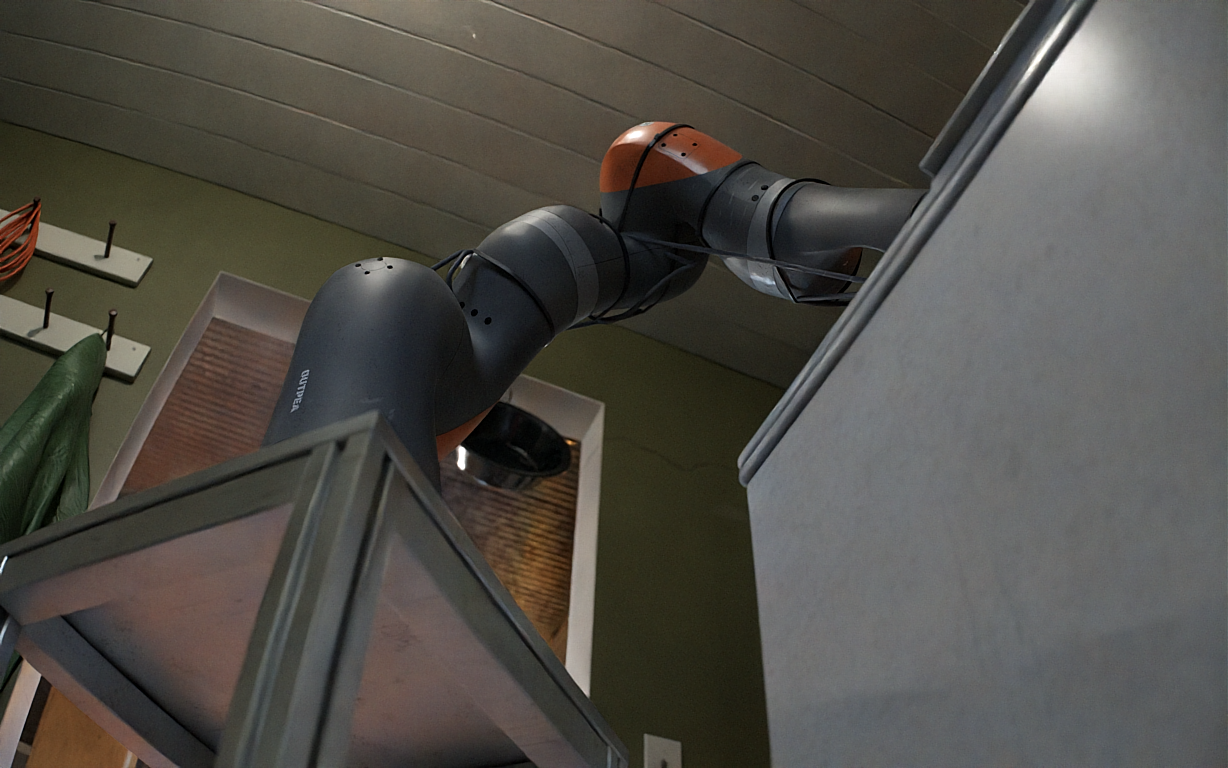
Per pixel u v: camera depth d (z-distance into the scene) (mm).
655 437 2178
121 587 535
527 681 606
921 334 514
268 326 2021
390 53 1901
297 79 1931
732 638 1861
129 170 2002
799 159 2086
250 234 2040
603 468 2031
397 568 514
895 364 532
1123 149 381
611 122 2030
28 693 1224
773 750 521
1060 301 404
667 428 2220
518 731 631
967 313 476
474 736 711
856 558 507
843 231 927
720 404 2379
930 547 446
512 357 986
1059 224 418
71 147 1962
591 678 1650
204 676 669
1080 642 332
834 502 550
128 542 517
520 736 636
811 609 535
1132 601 313
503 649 585
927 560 445
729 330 2423
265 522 490
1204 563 284
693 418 2290
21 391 1473
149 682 681
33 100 1881
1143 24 379
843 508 538
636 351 2375
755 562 623
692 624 1840
